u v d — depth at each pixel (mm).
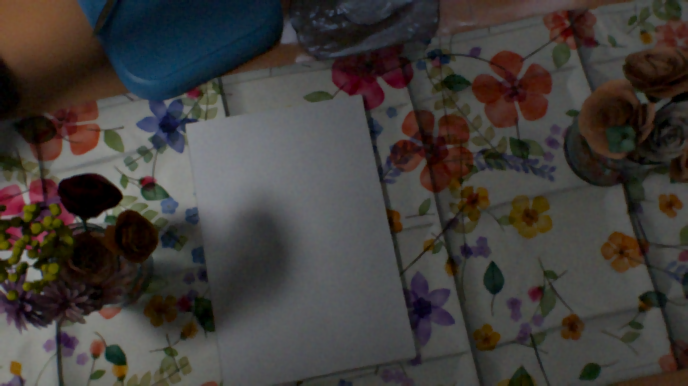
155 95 544
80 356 505
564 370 515
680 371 520
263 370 502
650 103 429
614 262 537
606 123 446
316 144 545
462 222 540
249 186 535
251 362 503
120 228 415
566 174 553
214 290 515
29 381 500
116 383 502
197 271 524
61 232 373
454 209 543
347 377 509
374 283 520
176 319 514
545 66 575
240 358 504
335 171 540
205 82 560
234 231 526
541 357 517
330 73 566
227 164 539
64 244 383
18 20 570
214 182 535
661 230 545
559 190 550
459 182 548
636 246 541
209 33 545
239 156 540
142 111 552
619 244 541
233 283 516
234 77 562
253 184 535
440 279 529
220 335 507
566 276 533
